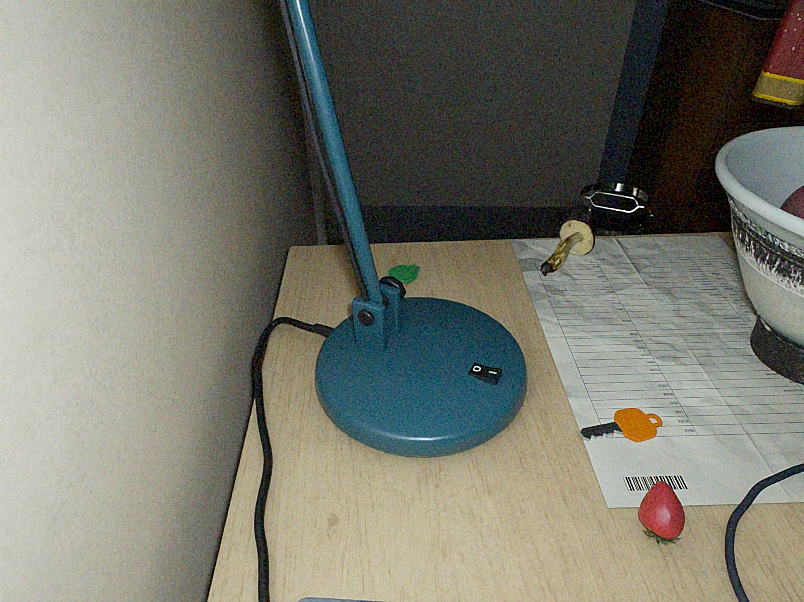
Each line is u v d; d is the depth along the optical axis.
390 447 0.332
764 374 0.390
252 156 0.512
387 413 0.340
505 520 0.303
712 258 0.513
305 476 0.327
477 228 1.935
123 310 0.250
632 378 0.388
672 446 0.340
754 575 0.277
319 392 0.364
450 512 0.307
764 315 0.369
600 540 0.293
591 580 0.276
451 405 0.343
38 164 0.192
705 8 1.513
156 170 0.292
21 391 0.179
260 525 0.296
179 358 0.315
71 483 0.205
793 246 0.304
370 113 1.706
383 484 0.322
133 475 0.254
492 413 0.341
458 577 0.278
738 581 0.270
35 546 0.183
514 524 0.301
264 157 0.564
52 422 0.194
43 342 0.191
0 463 0.168
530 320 0.444
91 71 0.230
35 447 0.185
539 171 1.799
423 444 0.327
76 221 0.214
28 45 0.189
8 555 0.170
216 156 0.400
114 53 0.250
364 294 0.361
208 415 0.361
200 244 0.358
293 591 0.273
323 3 1.569
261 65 0.566
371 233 1.964
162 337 0.292
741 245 0.355
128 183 0.259
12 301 0.176
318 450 0.343
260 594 0.267
